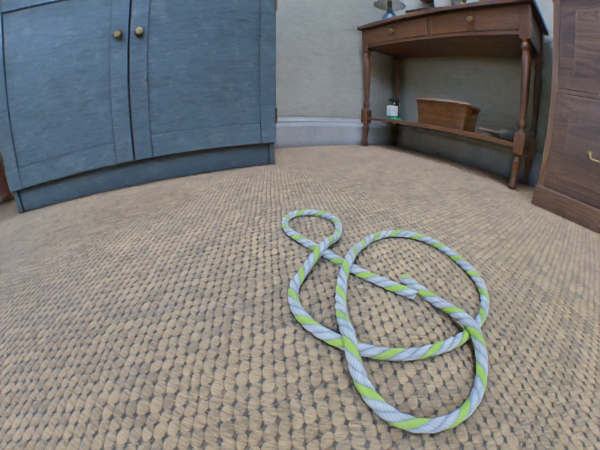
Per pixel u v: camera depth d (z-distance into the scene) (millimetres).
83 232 423
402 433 131
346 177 774
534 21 510
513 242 382
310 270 331
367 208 534
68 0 370
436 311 247
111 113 604
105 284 282
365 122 1468
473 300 255
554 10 329
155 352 198
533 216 512
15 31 322
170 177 801
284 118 1326
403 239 406
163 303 262
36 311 209
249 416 152
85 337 196
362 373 172
